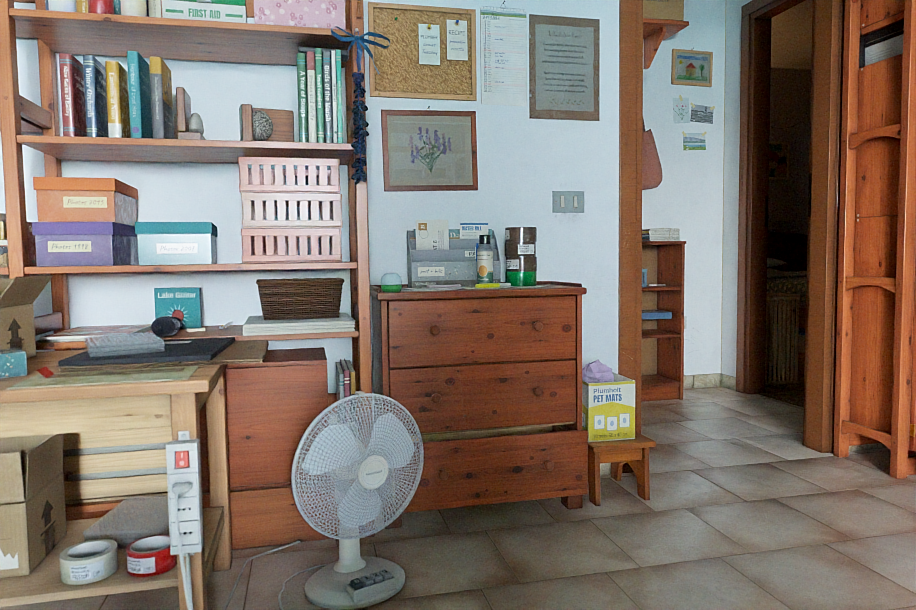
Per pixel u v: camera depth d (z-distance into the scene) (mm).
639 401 2471
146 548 1408
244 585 1655
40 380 1246
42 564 1398
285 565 1760
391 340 1948
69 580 1308
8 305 1458
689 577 1666
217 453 1709
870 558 1755
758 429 3047
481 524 2011
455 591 1613
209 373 1310
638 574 1685
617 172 2393
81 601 1589
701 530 1947
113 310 2040
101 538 1525
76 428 1234
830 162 2596
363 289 1878
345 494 1495
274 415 1858
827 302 2634
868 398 2523
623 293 2413
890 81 2390
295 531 1889
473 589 1622
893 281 2355
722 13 3903
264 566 1756
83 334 1757
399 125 2193
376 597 1545
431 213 2247
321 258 1855
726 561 1750
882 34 2453
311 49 1869
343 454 1489
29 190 1967
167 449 1232
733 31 3841
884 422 2456
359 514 1581
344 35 1825
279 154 1910
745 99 3734
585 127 2355
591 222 2382
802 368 4624
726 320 3983
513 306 2027
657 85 3837
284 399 1862
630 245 2408
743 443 2827
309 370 1872
